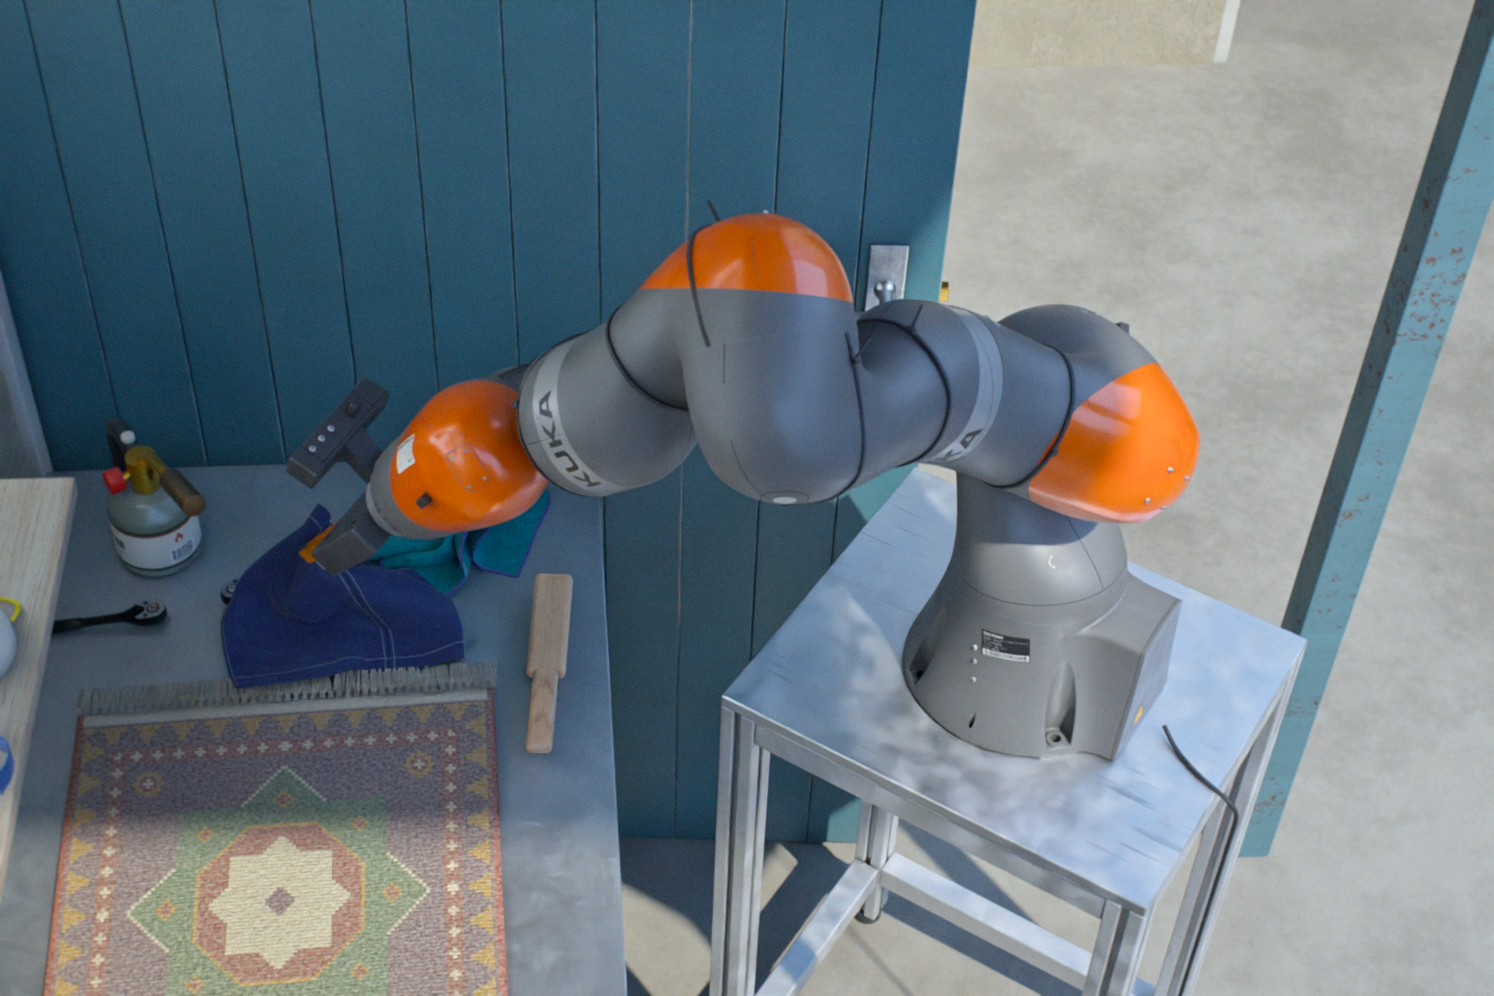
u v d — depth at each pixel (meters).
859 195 2.296
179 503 2.148
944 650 2.161
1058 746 2.158
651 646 2.802
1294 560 3.544
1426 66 4.601
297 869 2.063
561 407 1.763
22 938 2.010
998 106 4.438
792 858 3.087
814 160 2.264
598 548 2.392
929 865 3.087
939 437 1.754
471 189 2.291
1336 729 3.292
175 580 2.335
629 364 1.723
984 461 1.837
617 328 1.729
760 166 2.269
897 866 2.914
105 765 2.143
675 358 1.707
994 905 2.875
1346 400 3.830
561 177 2.280
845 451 1.645
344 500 2.430
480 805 2.124
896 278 2.368
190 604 2.311
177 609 2.306
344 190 2.292
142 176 2.280
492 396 1.913
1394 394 2.487
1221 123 4.423
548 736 2.156
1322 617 2.754
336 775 2.144
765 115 2.225
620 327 1.726
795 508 2.624
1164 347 3.915
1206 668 2.255
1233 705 2.220
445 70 2.187
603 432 1.749
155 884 2.045
